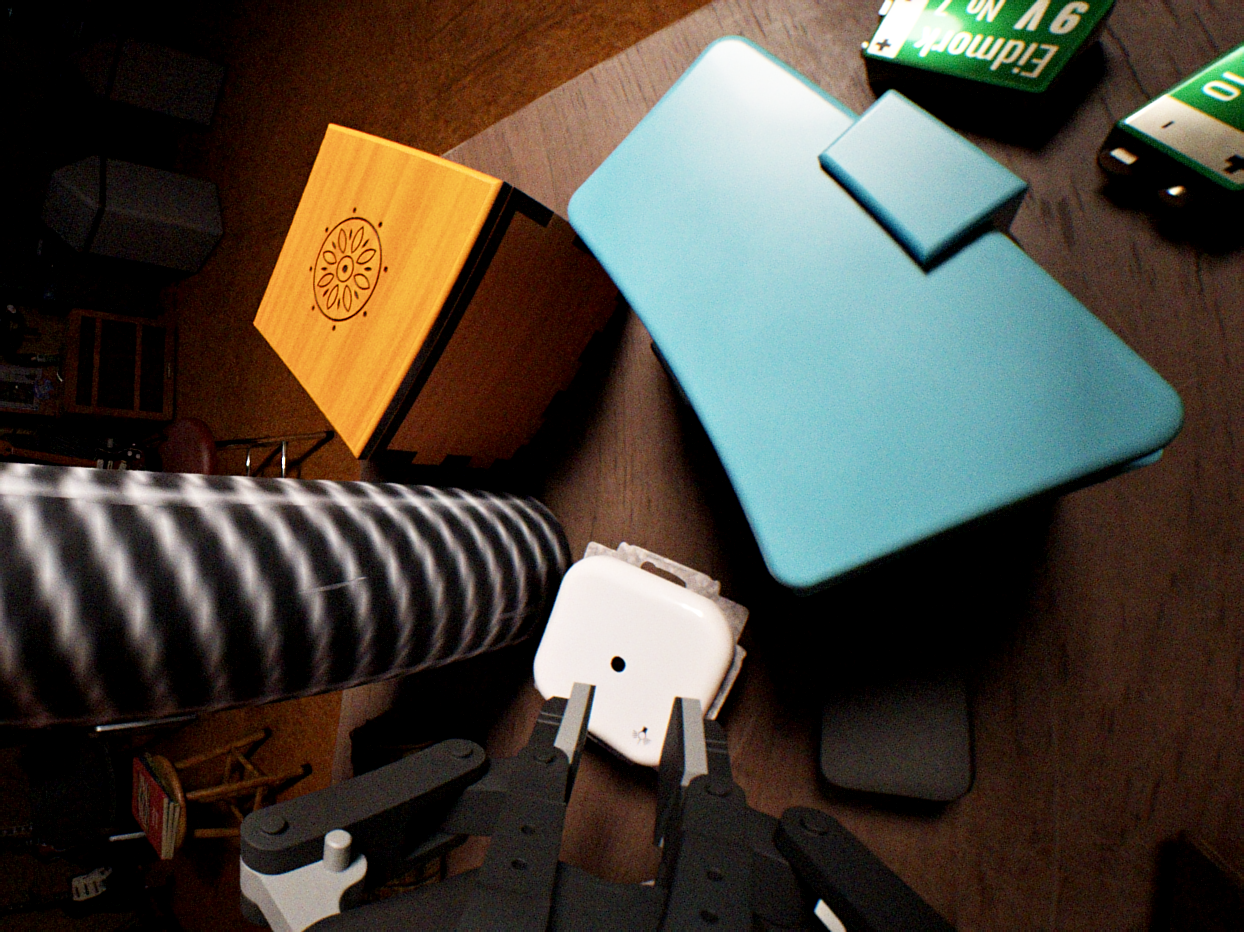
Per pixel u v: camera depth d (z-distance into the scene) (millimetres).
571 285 153
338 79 1592
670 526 140
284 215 1928
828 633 74
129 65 2384
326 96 1664
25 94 3280
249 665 124
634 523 154
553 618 151
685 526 134
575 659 140
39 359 3077
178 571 119
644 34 613
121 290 3088
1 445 2803
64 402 2665
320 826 81
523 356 169
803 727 81
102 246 2468
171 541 122
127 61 2369
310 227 215
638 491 154
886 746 52
